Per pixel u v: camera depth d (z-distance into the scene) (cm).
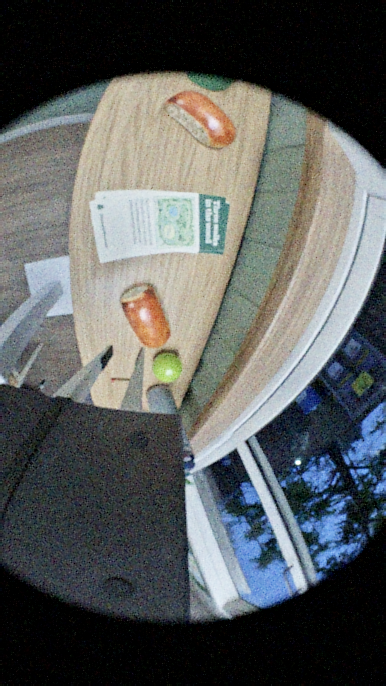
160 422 5.4
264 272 23.1
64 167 39.2
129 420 5.3
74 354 124.5
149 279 27.4
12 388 5.4
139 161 13.3
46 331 103.4
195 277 29.3
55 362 123.5
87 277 23.9
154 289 28.9
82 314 28.0
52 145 24.1
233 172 16.1
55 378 134.9
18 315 47.6
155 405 41.9
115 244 20.0
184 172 15.8
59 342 113.0
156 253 24.6
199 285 30.6
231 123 6.6
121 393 46.2
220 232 22.1
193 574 34.7
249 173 16.2
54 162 33.9
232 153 13.2
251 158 13.7
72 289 24.4
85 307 27.3
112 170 13.4
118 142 10.0
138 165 13.8
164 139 10.9
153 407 41.9
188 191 18.3
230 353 33.6
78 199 15.1
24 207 45.5
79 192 14.4
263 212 19.7
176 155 13.4
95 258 22.3
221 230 21.9
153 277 27.4
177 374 36.4
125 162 12.9
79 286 24.5
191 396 52.7
